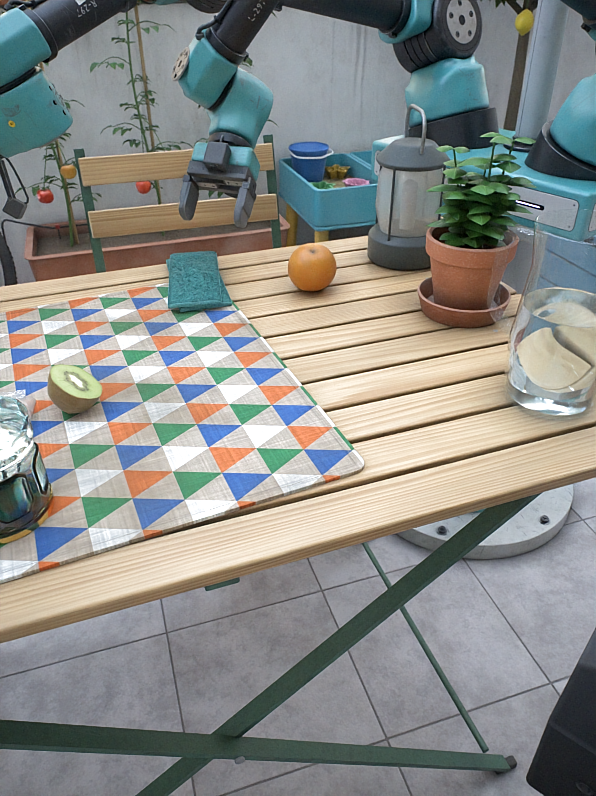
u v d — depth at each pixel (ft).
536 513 4.882
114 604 1.588
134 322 2.787
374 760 2.844
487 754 3.411
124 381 2.389
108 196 7.800
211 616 4.326
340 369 2.465
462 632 4.196
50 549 1.699
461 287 2.662
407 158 2.983
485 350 2.572
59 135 2.824
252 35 2.918
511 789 3.394
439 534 4.713
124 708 3.795
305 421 2.163
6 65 2.609
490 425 2.153
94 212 4.260
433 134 3.955
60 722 3.729
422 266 3.237
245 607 4.383
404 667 3.992
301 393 2.306
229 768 3.502
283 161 8.083
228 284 3.159
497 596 4.433
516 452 2.032
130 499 1.856
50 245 7.456
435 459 2.009
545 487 1.935
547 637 4.157
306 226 8.810
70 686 3.916
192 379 2.394
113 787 3.429
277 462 1.986
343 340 2.656
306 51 7.606
